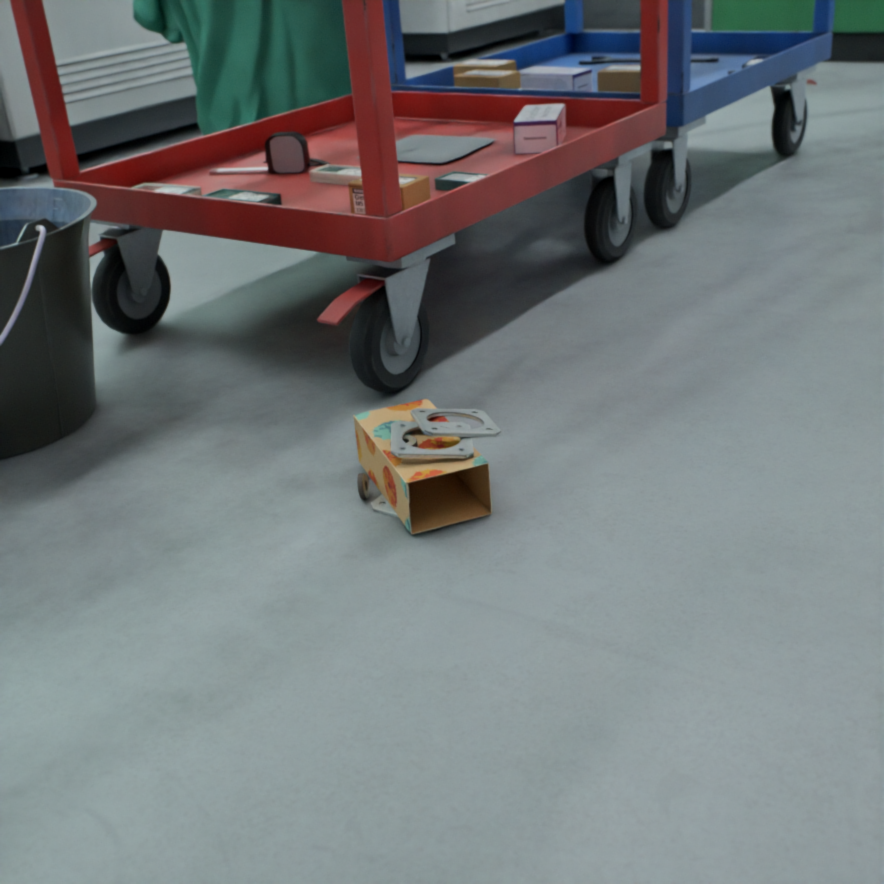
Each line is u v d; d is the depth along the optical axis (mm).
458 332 1468
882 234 1696
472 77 1915
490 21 3762
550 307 1525
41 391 1220
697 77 2031
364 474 1078
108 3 2566
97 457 1216
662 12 1548
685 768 726
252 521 1063
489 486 1021
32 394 1213
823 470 1062
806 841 665
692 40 2268
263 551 1012
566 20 2385
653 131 1598
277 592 950
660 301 1512
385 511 1053
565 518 1021
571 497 1055
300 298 1645
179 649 888
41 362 1205
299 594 945
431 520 1029
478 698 805
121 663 878
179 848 700
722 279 1571
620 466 1102
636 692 797
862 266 1573
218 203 1297
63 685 858
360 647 871
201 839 705
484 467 1022
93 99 2586
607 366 1328
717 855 661
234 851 694
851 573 907
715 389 1245
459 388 1304
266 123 1751
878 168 2047
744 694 786
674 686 800
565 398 1256
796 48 1975
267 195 1421
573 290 1580
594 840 678
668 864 658
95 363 1473
